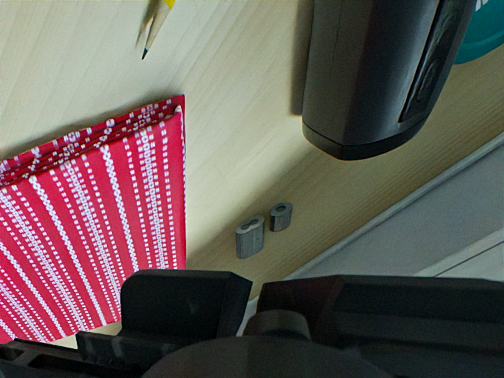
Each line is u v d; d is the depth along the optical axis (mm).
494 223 209
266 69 165
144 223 216
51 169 172
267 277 300
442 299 50
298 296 78
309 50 151
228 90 169
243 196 223
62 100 162
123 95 164
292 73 168
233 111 178
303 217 247
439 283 50
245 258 255
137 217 212
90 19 140
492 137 217
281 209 232
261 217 233
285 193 226
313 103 158
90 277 251
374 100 130
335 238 272
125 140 164
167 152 173
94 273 248
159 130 161
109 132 168
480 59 176
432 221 235
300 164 210
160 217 212
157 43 150
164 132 162
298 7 148
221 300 66
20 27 139
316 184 225
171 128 161
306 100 164
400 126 135
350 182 228
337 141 152
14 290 250
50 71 152
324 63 142
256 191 221
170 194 198
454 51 117
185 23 146
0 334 283
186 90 166
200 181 208
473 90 190
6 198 181
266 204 231
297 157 206
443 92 188
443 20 106
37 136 173
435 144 215
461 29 111
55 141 170
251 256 273
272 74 167
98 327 308
